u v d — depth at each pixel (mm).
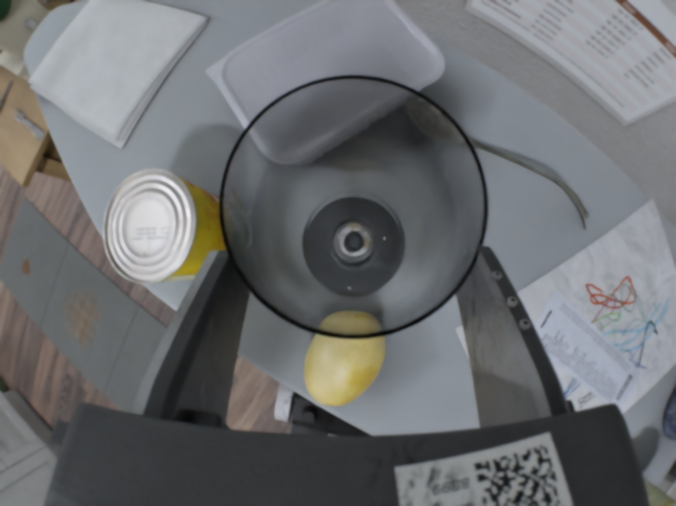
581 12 198
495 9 266
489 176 290
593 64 243
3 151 506
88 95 305
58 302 1264
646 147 283
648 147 280
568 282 285
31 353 1281
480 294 87
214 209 236
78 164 311
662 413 275
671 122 222
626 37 184
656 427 275
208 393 75
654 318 277
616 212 282
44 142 507
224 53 303
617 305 280
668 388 275
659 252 278
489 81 290
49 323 1267
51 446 1188
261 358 299
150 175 203
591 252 283
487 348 80
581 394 283
